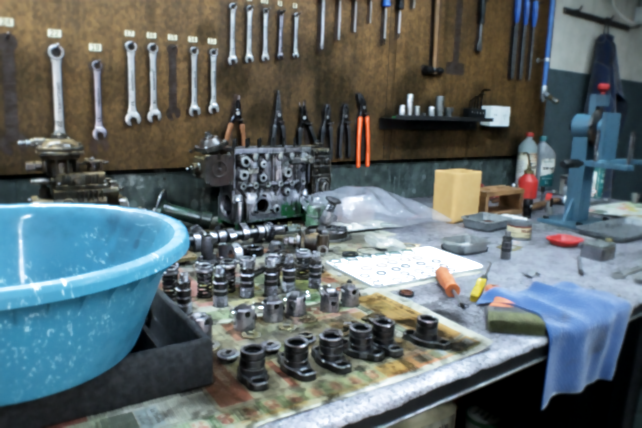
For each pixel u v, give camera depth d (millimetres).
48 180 1105
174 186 1459
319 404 579
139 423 529
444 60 1944
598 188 2102
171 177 1449
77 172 1137
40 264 681
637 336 1071
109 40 1276
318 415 560
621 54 2748
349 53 1694
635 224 1613
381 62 1776
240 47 1476
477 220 1467
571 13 2409
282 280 928
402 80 1844
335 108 1702
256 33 1496
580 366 821
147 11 1314
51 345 434
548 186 2326
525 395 1360
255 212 1404
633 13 2751
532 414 1346
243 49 1483
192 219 1365
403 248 1251
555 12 2344
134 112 1328
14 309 396
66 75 1235
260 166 1400
